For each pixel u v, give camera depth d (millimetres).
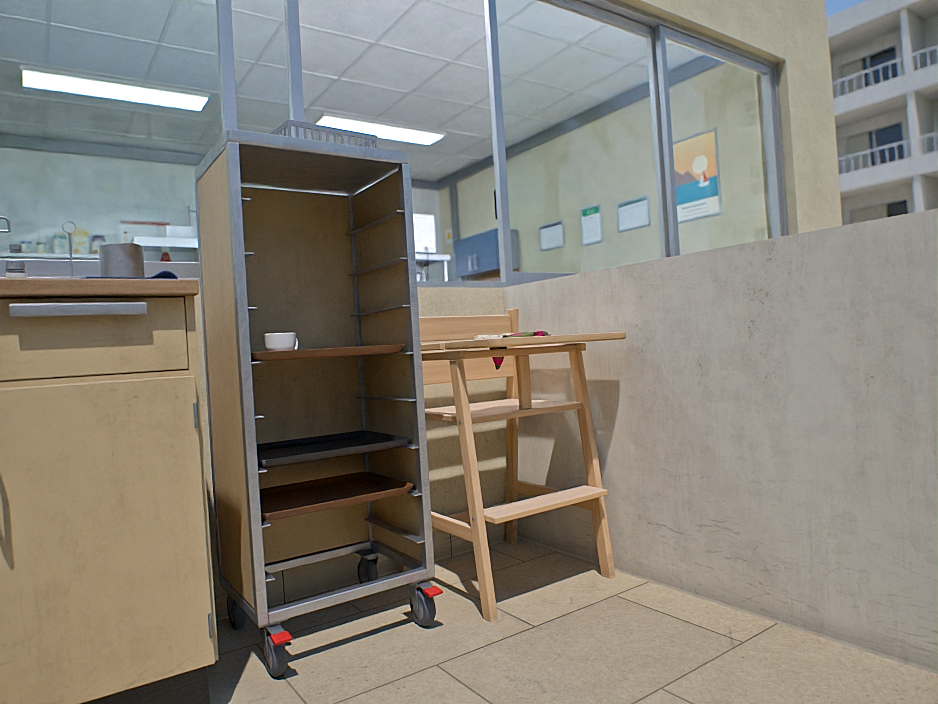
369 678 1413
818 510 1457
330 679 1418
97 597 1154
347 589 1558
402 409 1764
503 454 2373
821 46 3889
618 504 1970
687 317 1728
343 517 1913
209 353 1678
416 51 4243
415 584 1676
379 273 1837
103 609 1159
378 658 1506
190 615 1244
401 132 5730
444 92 4958
